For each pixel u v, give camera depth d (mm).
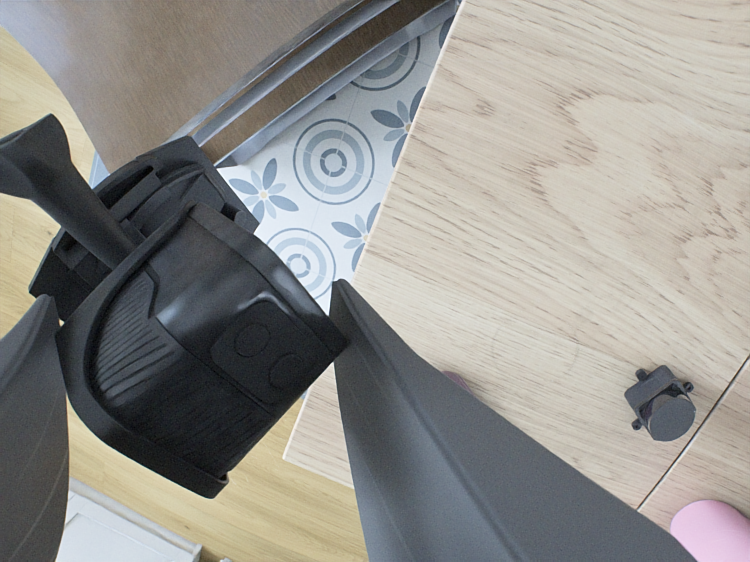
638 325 303
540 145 277
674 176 271
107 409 59
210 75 582
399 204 299
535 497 53
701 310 294
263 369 72
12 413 56
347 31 655
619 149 271
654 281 293
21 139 71
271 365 73
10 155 70
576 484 56
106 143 628
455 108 277
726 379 306
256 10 549
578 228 289
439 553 61
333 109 1000
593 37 252
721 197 269
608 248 291
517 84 268
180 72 585
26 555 62
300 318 74
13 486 57
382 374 73
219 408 70
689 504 342
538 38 258
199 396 67
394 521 74
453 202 294
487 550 50
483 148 282
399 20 782
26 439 59
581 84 263
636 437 329
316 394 352
